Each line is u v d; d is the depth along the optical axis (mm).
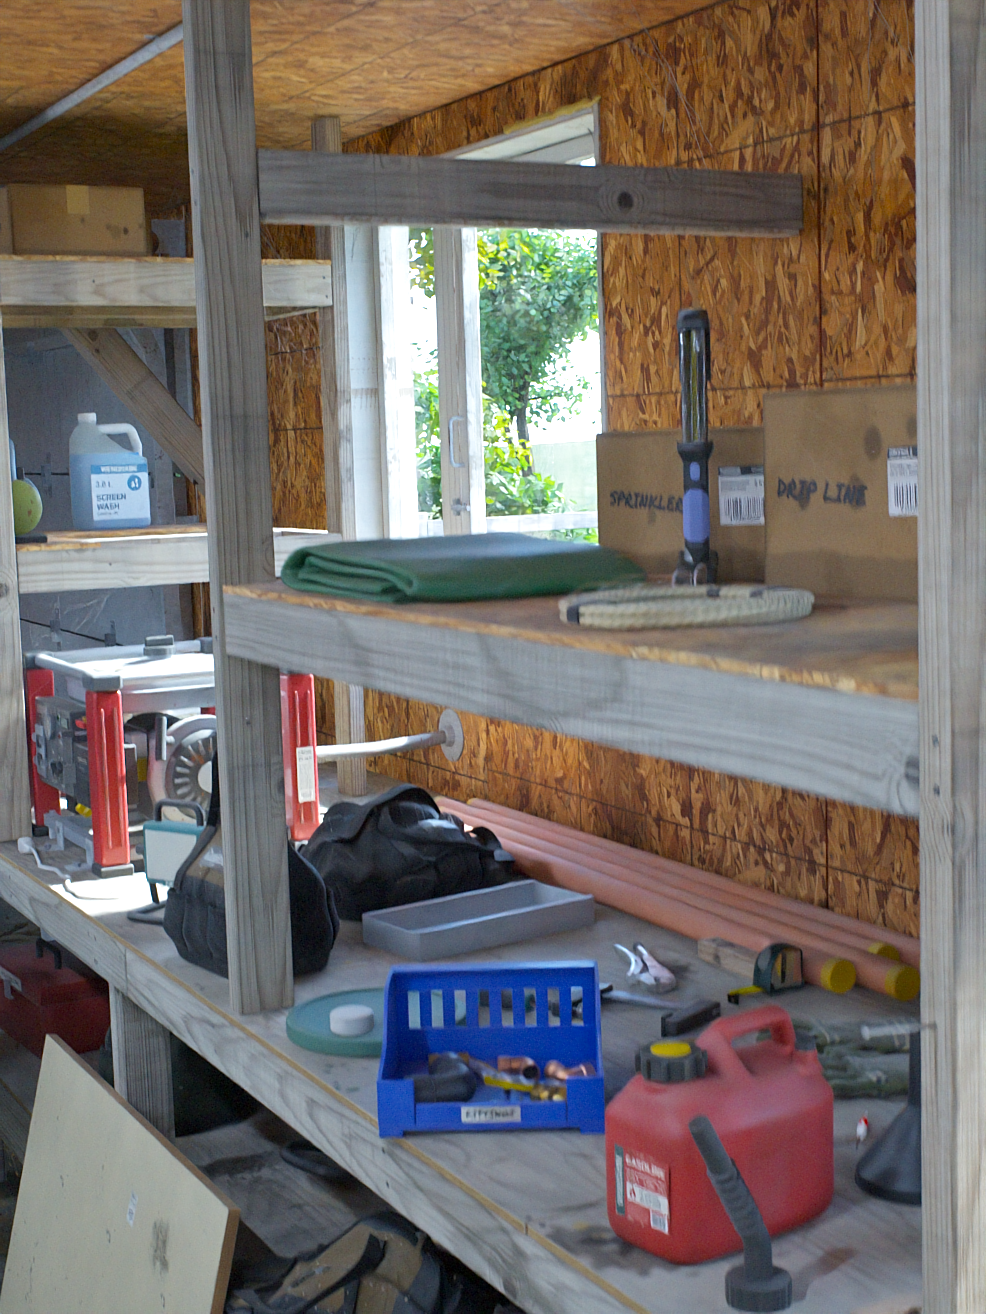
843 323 3073
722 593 2090
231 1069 2811
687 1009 2667
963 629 1373
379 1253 2827
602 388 3726
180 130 4443
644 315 3582
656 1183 1889
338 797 4493
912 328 2929
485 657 2019
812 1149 1968
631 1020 2706
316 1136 2531
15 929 7395
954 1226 1420
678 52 3415
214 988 2933
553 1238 1976
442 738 4411
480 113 4078
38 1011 4309
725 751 1641
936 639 1383
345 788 4513
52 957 4559
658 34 3466
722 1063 1942
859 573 2180
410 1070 2477
